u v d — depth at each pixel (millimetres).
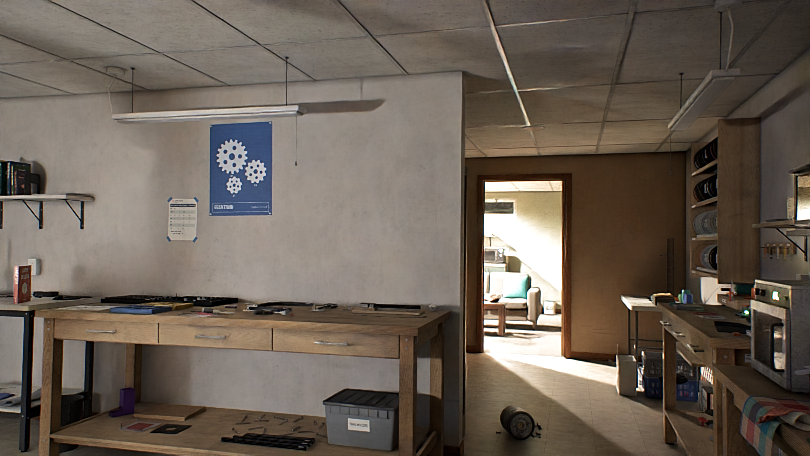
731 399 2375
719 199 4060
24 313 3738
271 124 3963
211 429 3504
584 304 6853
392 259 3727
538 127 5276
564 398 5095
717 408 2541
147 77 3879
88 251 4316
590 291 6839
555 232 11501
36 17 2881
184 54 3390
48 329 3440
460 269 3628
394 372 3708
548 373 6074
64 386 4341
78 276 4333
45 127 4435
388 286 3730
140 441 3295
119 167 4264
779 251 3576
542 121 5086
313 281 3862
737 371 2351
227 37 3097
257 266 3968
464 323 4094
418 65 3530
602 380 5799
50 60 3552
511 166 7101
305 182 3891
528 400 5010
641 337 6689
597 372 6160
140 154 4221
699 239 4646
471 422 4371
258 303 3904
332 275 3829
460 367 3642
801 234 2258
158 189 4178
